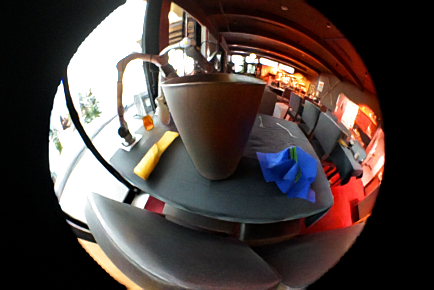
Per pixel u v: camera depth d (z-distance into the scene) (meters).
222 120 0.115
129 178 0.289
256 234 0.338
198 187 0.296
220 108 0.101
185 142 0.183
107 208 0.082
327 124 0.607
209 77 0.266
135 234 0.077
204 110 0.102
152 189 0.271
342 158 0.432
